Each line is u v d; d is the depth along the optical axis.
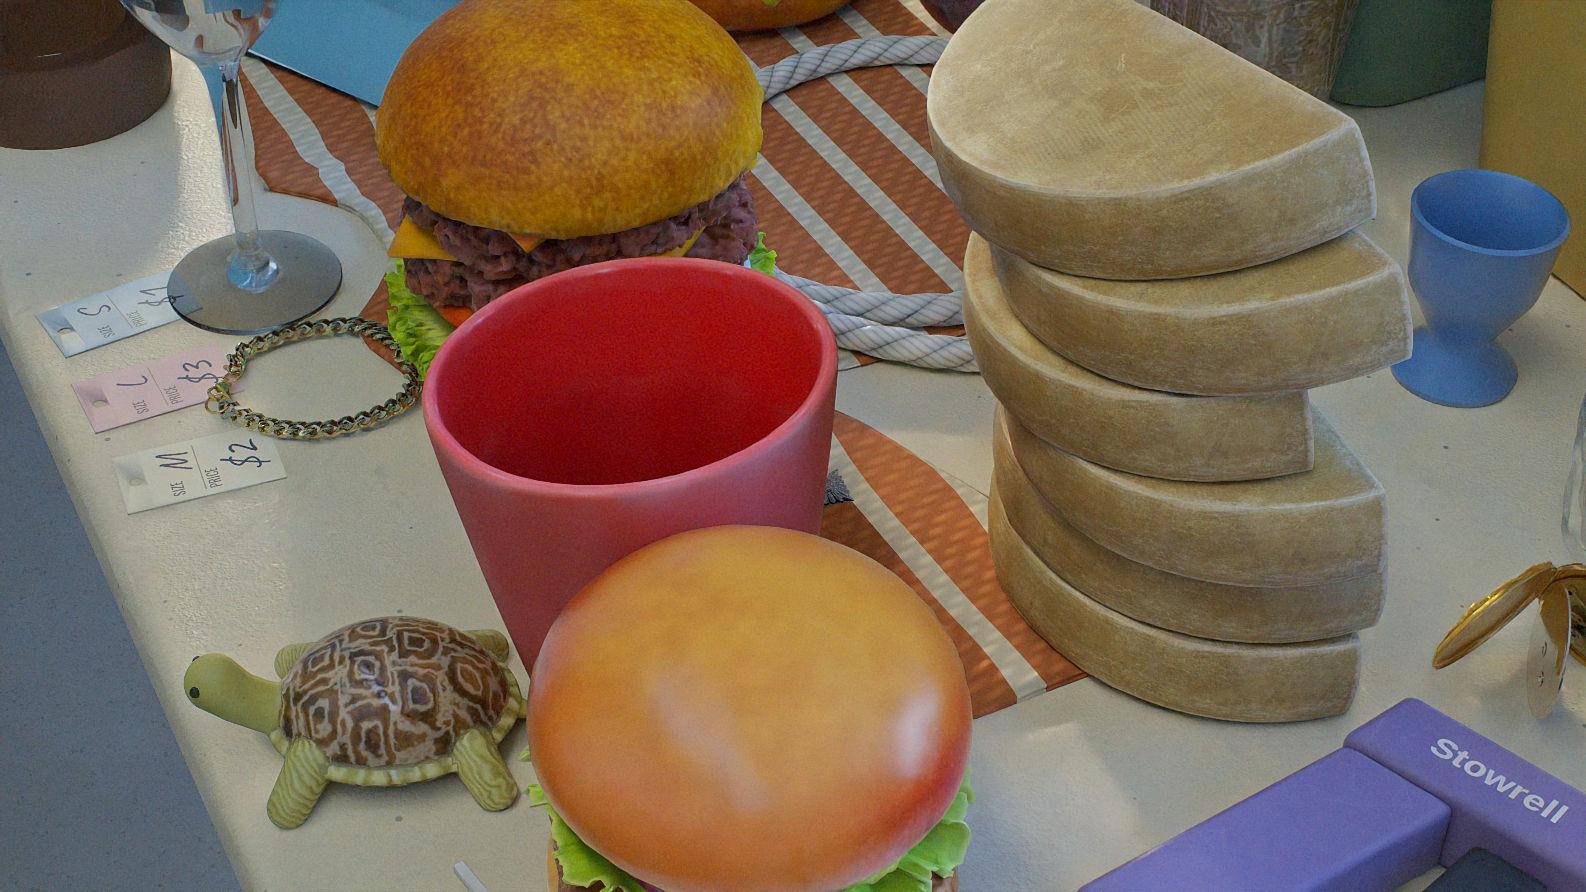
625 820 0.500
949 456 0.728
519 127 0.650
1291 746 0.635
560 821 0.533
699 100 0.665
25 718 1.653
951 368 0.760
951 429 0.739
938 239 0.818
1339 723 0.642
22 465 1.869
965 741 0.525
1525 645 0.668
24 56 0.904
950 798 0.518
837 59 0.897
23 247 0.807
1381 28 0.866
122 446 0.724
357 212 0.825
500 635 0.651
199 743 0.631
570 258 0.671
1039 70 0.595
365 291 0.790
